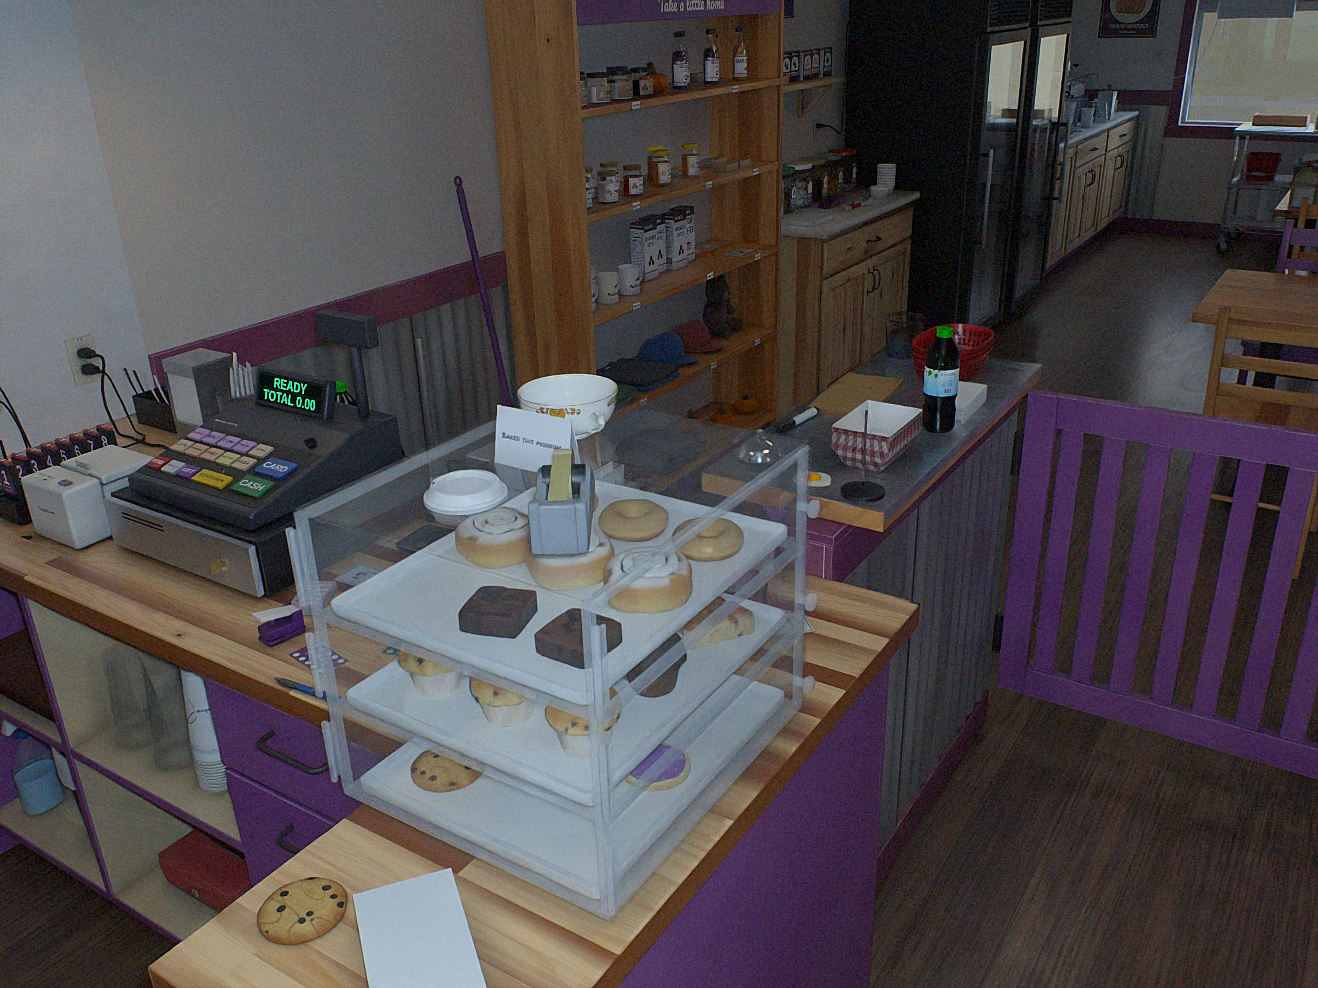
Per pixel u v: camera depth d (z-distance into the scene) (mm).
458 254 3629
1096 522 2661
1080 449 2619
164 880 2425
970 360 2391
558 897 1238
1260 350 4257
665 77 3922
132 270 2702
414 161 3391
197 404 2516
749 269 4826
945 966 2299
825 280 4840
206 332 2906
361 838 1335
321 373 3250
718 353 4552
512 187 3670
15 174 2433
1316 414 3842
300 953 1176
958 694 2777
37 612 2119
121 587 1936
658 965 1320
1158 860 2557
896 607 1794
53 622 2150
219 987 1138
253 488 1908
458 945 1120
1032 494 2717
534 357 3883
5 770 2660
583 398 1473
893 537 2125
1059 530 2719
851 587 1858
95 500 2070
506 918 1212
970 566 2633
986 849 2606
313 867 1293
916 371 2459
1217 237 8097
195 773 2150
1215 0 8146
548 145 3531
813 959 1806
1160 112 8571
